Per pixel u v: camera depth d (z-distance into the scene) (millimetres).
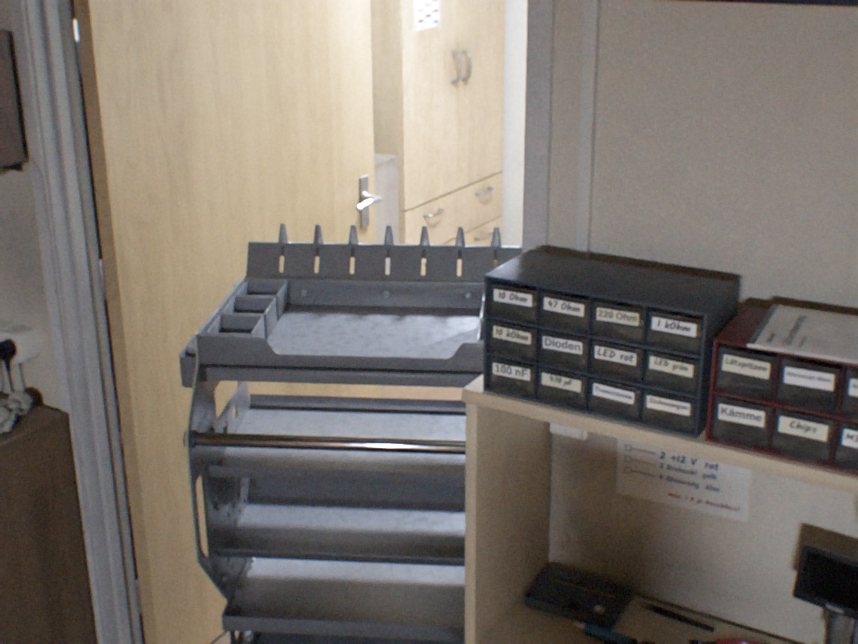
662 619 1746
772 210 1531
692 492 1722
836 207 1486
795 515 1648
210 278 2686
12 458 2323
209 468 2265
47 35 2192
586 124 1617
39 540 2425
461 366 2142
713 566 1744
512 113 5614
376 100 4853
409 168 4921
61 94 2238
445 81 5061
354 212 3207
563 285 1437
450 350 2239
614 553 1832
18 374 2509
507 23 5482
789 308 1422
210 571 2303
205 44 2537
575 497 1838
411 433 2461
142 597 2703
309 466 2319
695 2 1501
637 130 1596
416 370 2175
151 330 2531
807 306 1546
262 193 2812
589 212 1661
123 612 2655
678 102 1553
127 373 2488
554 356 1500
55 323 2375
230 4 2591
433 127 5039
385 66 4779
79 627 2575
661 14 1529
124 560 2645
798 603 1688
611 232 1664
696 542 1747
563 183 1680
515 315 1498
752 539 1696
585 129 1621
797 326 1365
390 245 2509
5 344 2389
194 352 2302
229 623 2394
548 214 1706
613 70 1588
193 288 2636
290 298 2505
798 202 1510
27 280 2394
